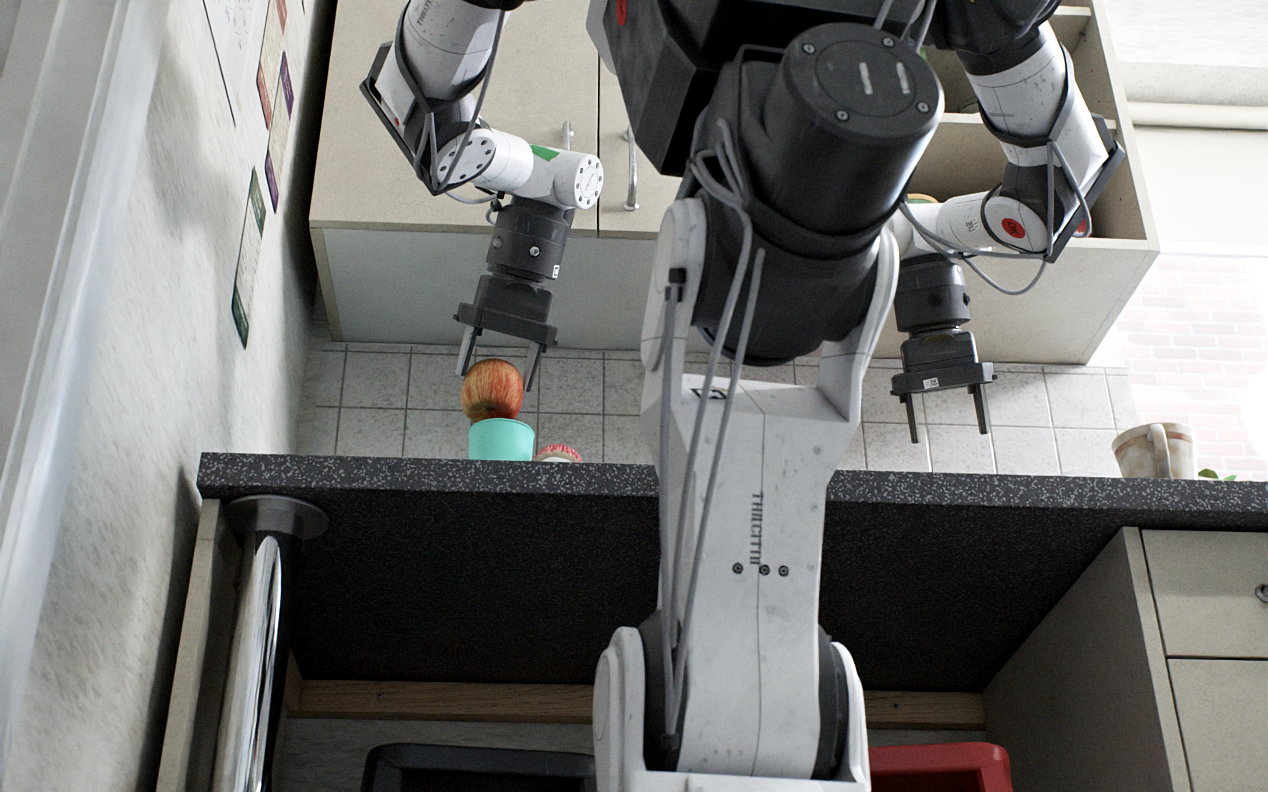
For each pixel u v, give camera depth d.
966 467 2.232
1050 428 2.276
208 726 1.472
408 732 1.981
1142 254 2.081
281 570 1.475
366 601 1.738
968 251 1.483
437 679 1.979
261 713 1.399
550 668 1.941
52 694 1.110
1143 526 1.554
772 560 1.114
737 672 1.086
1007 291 1.712
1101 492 1.526
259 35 1.821
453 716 1.970
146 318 1.341
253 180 1.802
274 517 1.499
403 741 1.974
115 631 1.273
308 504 1.498
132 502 1.314
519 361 2.281
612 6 1.295
